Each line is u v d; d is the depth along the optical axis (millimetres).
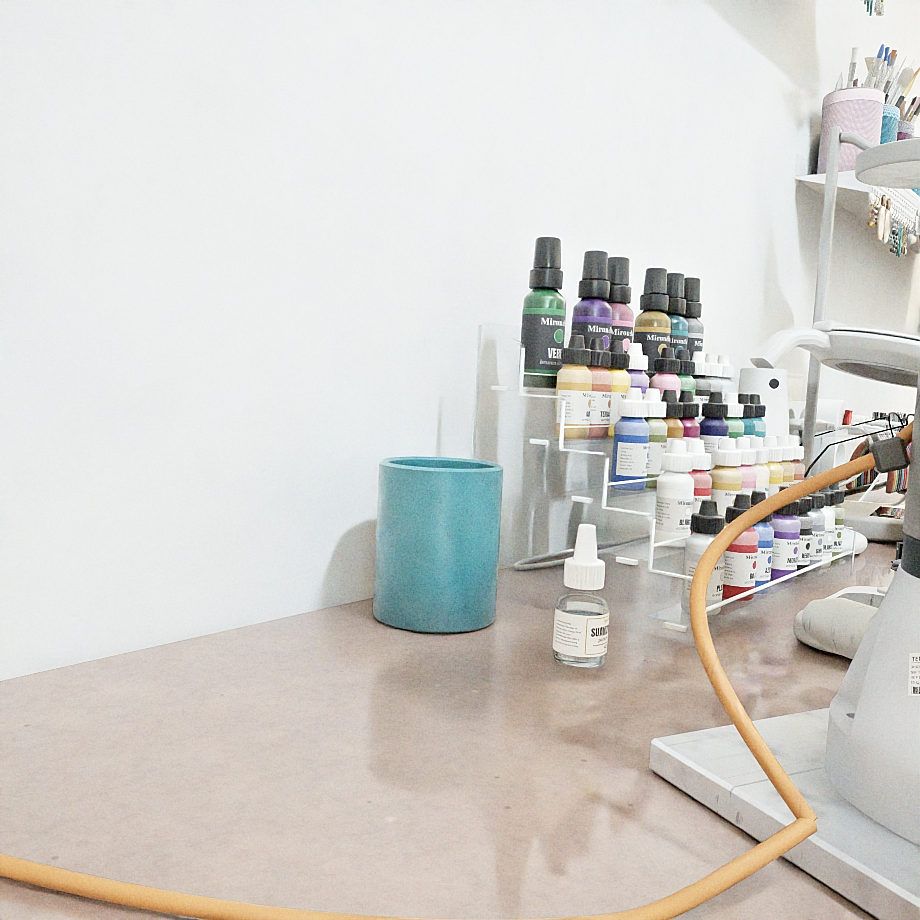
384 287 606
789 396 1225
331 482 587
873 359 863
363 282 591
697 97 937
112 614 473
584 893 266
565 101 750
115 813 300
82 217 439
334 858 279
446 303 658
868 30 1353
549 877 274
